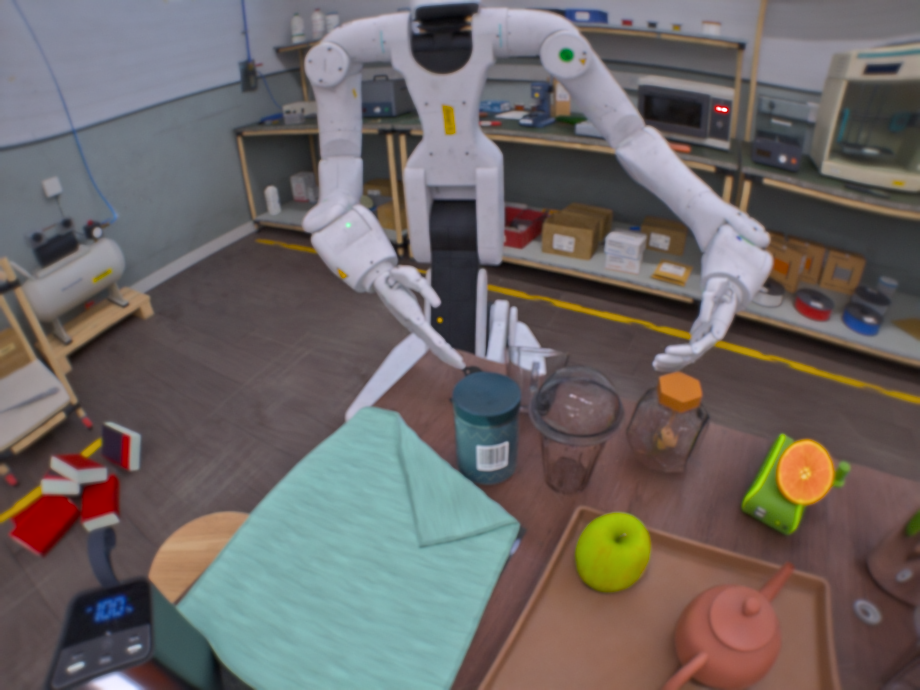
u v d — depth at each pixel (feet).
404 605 1.517
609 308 7.685
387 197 10.513
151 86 7.851
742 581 1.456
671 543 1.606
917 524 1.211
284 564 1.648
